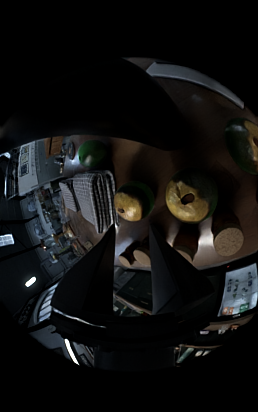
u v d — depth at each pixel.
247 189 0.078
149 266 0.320
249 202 0.081
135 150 0.182
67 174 0.469
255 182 0.061
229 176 0.096
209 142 0.094
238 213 0.103
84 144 0.174
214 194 0.083
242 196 0.089
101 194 0.232
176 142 0.098
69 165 0.412
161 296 0.053
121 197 0.160
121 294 1.622
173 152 0.141
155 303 0.063
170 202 0.116
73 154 0.336
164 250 0.062
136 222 0.270
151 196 0.169
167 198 0.120
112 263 0.082
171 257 0.056
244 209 0.092
